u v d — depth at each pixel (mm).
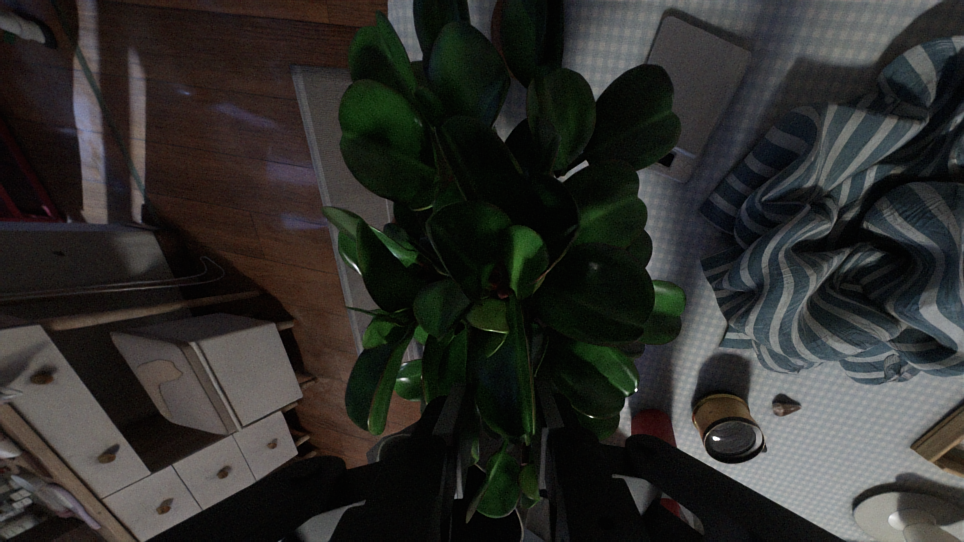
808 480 630
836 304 375
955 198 310
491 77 89
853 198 398
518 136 94
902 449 559
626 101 114
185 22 946
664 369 582
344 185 1068
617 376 133
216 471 1310
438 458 61
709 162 427
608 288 96
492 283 95
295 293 1340
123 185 1268
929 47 322
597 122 118
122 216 1343
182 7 930
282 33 907
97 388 1199
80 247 1092
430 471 57
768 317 374
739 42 369
